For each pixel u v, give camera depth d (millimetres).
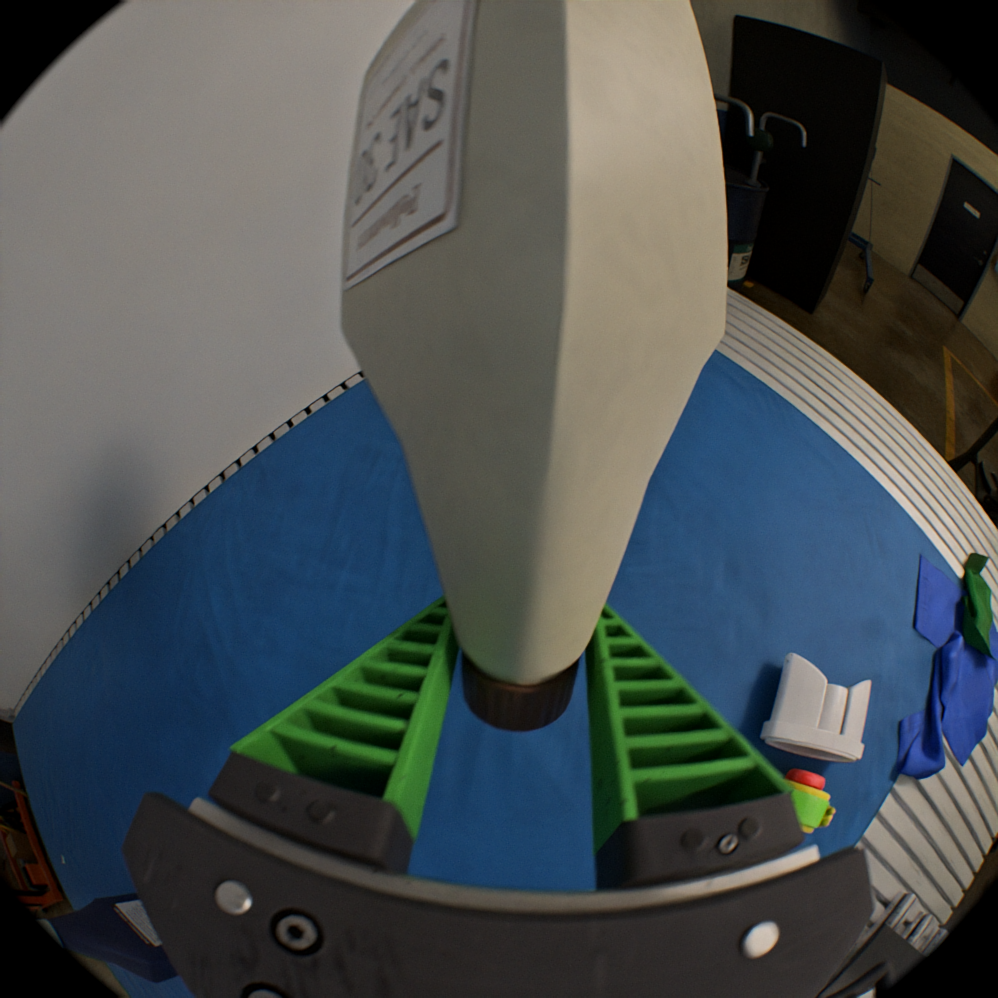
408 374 83
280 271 363
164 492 423
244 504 446
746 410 448
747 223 1292
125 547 409
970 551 292
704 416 448
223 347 375
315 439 486
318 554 401
